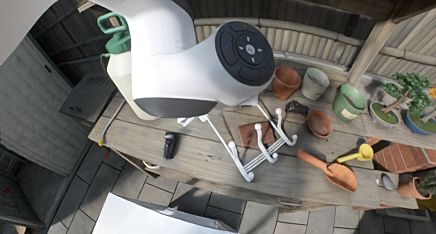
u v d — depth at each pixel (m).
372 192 0.142
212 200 1.057
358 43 0.269
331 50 0.413
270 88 0.520
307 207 0.470
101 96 0.877
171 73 0.150
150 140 0.570
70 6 0.880
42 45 1.482
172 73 0.149
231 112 0.524
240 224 0.872
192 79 0.141
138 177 1.381
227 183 0.393
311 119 0.378
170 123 0.586
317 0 0.217
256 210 0.883
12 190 1.541
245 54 0.113
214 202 1.042
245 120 0.486
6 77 0.895
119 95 0.797
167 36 0.160
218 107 0.235
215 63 0.120
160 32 0.161
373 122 0.242
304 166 0.320
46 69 1.225
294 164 0.339
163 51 0.159
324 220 0.559
